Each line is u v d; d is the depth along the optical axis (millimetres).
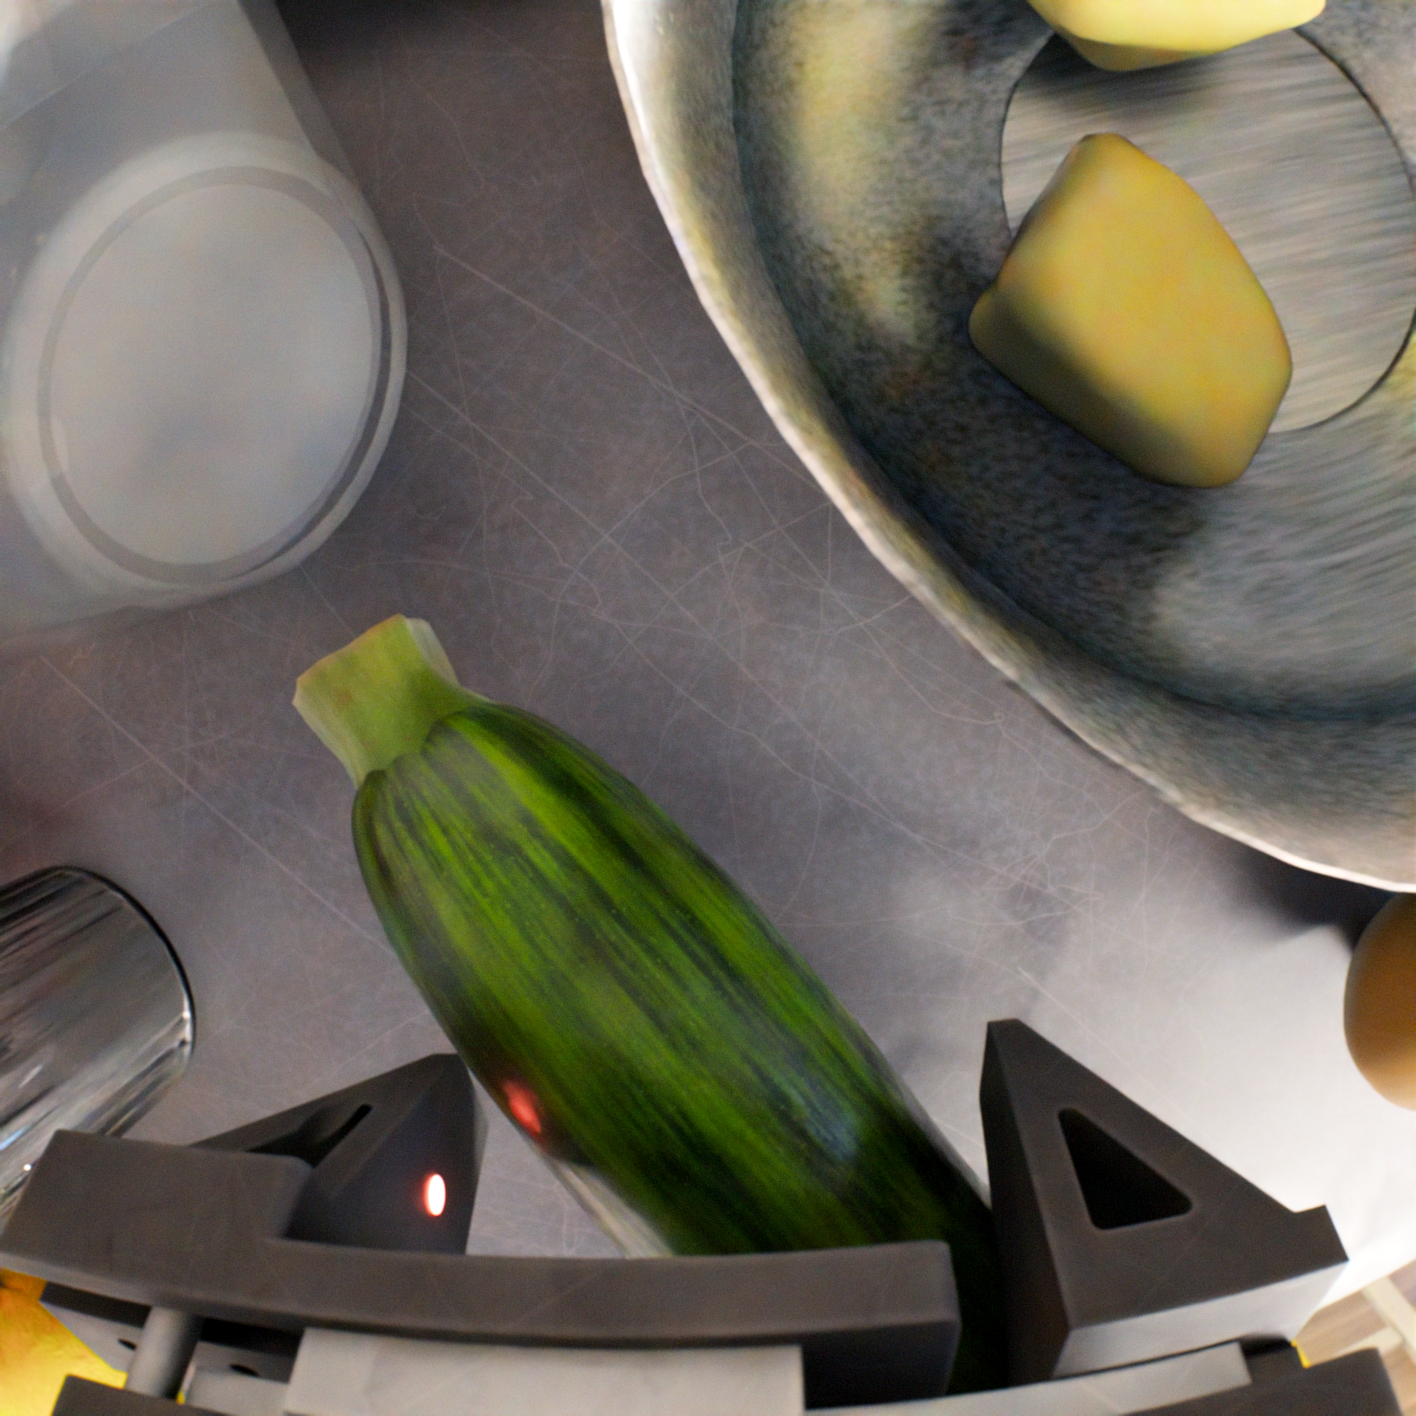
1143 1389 57
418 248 170
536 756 111
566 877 103
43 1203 71
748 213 119
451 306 171
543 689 178
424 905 103
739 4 116
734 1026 104
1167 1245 83
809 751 177
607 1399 59
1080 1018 180
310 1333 64
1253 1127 181
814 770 177
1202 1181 89
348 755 115
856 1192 103
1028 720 174
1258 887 175
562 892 103
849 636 174
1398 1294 997
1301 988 177
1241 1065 179
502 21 163
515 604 176
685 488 172
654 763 178
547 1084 100
